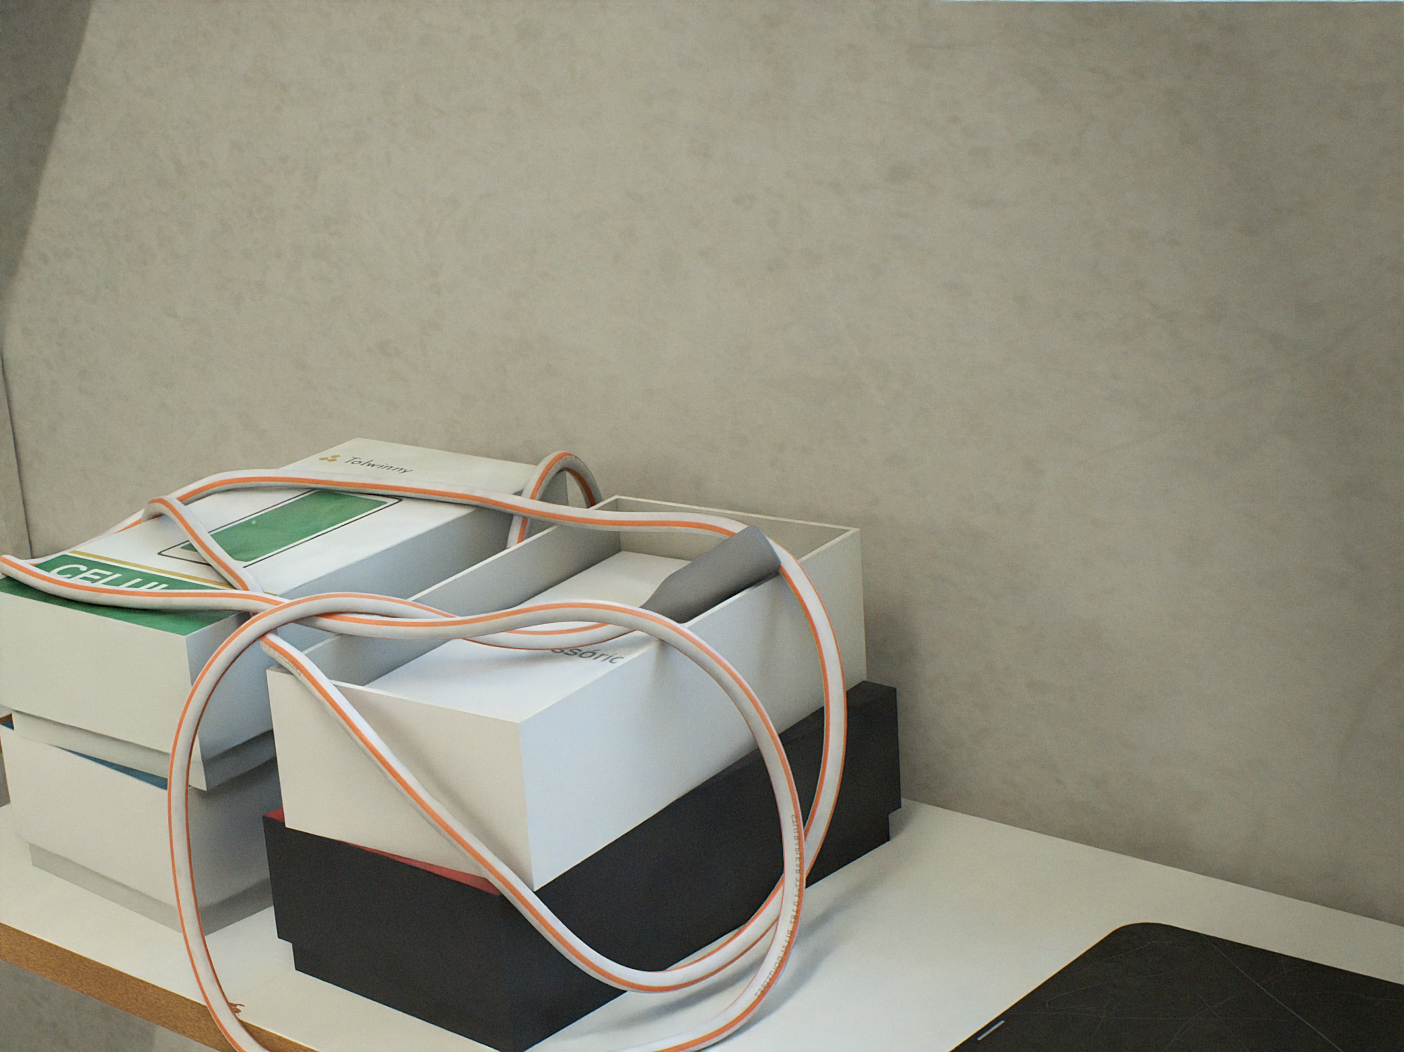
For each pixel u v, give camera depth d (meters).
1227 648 0.811
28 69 1.126
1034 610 0.854
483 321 0.985
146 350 1.129
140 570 0.875
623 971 0.759
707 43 0.875
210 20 1.038
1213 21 0.753
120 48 1.081
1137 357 0.801
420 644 0.833
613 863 0.774
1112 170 0.788
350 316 1.034
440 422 1.017
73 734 0.872
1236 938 0.786
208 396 1.110
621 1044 0.766
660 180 0.906
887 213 0.847
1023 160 0.807
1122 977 0.753
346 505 0.915
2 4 1.125
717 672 0.769
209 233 1.077
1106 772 0.855
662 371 0.932
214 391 1.106
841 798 0.842
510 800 0.739
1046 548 0.844
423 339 1.010
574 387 0.963
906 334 0.856
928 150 0.829
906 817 0.883
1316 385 0.765
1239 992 0.739
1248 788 0.821
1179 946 0.766
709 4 0.870
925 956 0.795
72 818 0.886
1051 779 0.870
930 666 0.890
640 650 0.767
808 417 0.893
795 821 0.776
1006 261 0.822
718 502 0.932
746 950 0.787
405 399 1.027
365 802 0.777
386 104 0.986
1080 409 0.820
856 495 0.889
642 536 0.896
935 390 0.855
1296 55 0.740
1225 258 0.772
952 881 0.837
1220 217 0.769
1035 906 0.817
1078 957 0.766
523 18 0.927
